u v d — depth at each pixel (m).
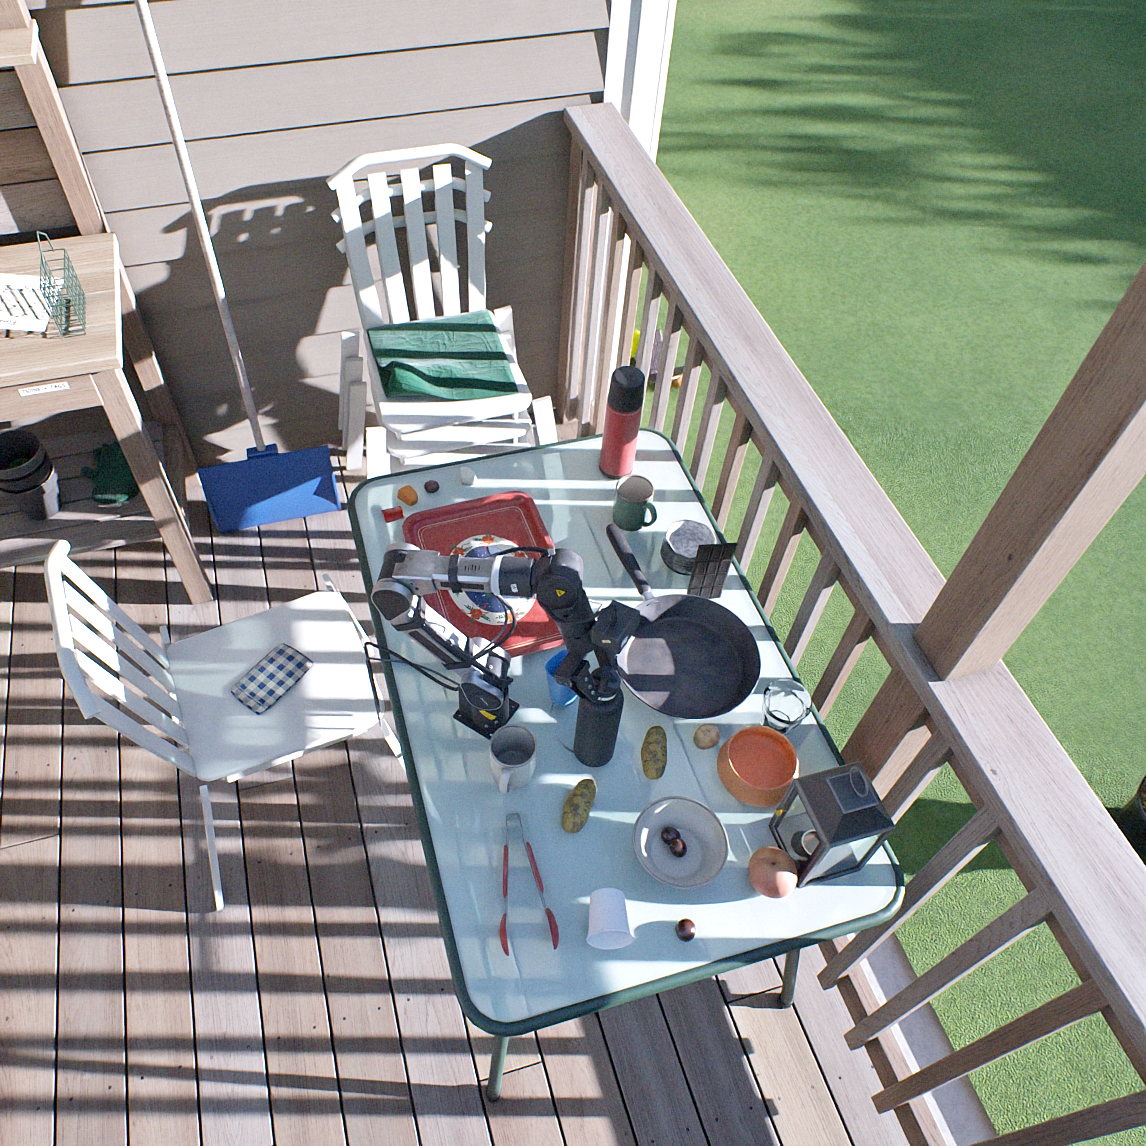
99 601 1.875
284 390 2.882
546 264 2.792
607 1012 2.056
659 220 2.103
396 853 2.266
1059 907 1.187
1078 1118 1.274
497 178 2.532
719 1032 2.036
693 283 1.960
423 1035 2.021
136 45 2.047
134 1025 2.022
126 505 2.547
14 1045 1.994
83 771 2.382
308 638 2.139
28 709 2.487
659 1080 1.977
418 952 2.126
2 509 2.529
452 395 2.372
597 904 1.432
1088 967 1.157
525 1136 1.909
